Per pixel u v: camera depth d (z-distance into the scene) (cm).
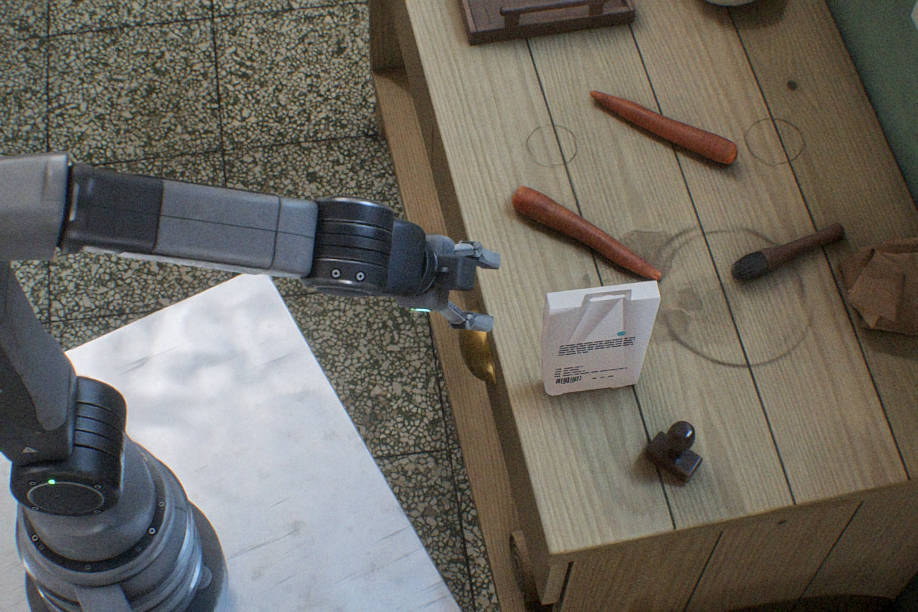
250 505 166.3
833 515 158.4
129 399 171.9
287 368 174.6
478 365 167.8
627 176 167.9
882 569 179.3
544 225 164.4
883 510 160.9
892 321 157.6
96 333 249.3
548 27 176.0
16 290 111.9
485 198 165.8
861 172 169.4
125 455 138.0
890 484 151.0
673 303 160.2
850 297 156.0
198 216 101.3
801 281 162.1
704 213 165.9
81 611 143.3
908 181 168.6
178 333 176.3
